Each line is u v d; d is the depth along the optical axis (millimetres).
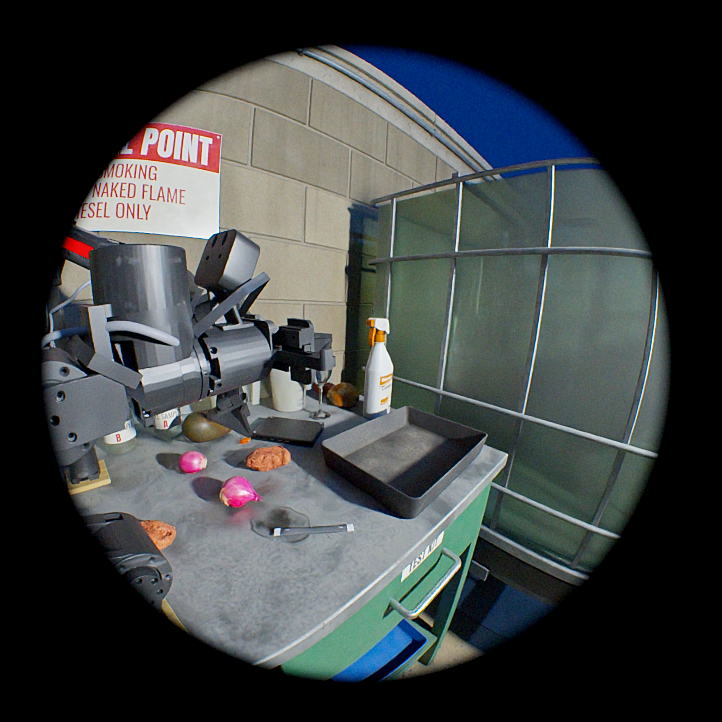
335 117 908
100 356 128
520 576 686
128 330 144
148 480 439
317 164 907
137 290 147
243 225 789
